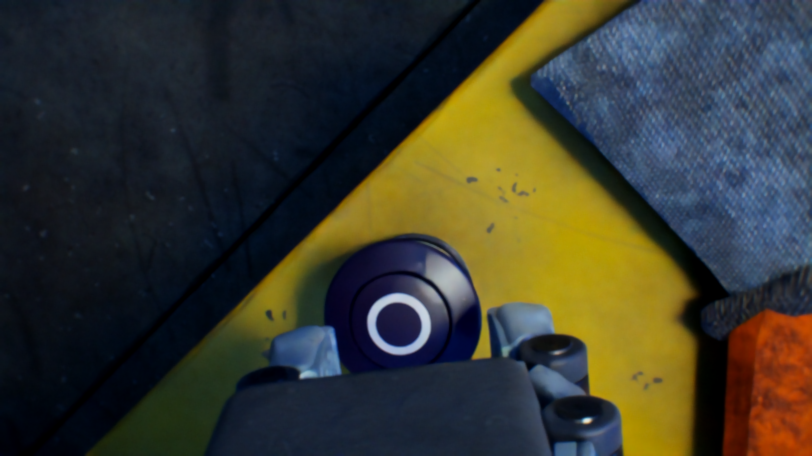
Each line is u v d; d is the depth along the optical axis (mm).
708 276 243
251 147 1228
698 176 216
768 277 221
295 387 94
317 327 198
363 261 214
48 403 1355
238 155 1233
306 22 1182
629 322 249
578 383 172
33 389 1353
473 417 84
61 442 1366
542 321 189
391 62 1179
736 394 231
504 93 240
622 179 241
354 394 91
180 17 1203
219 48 1205
